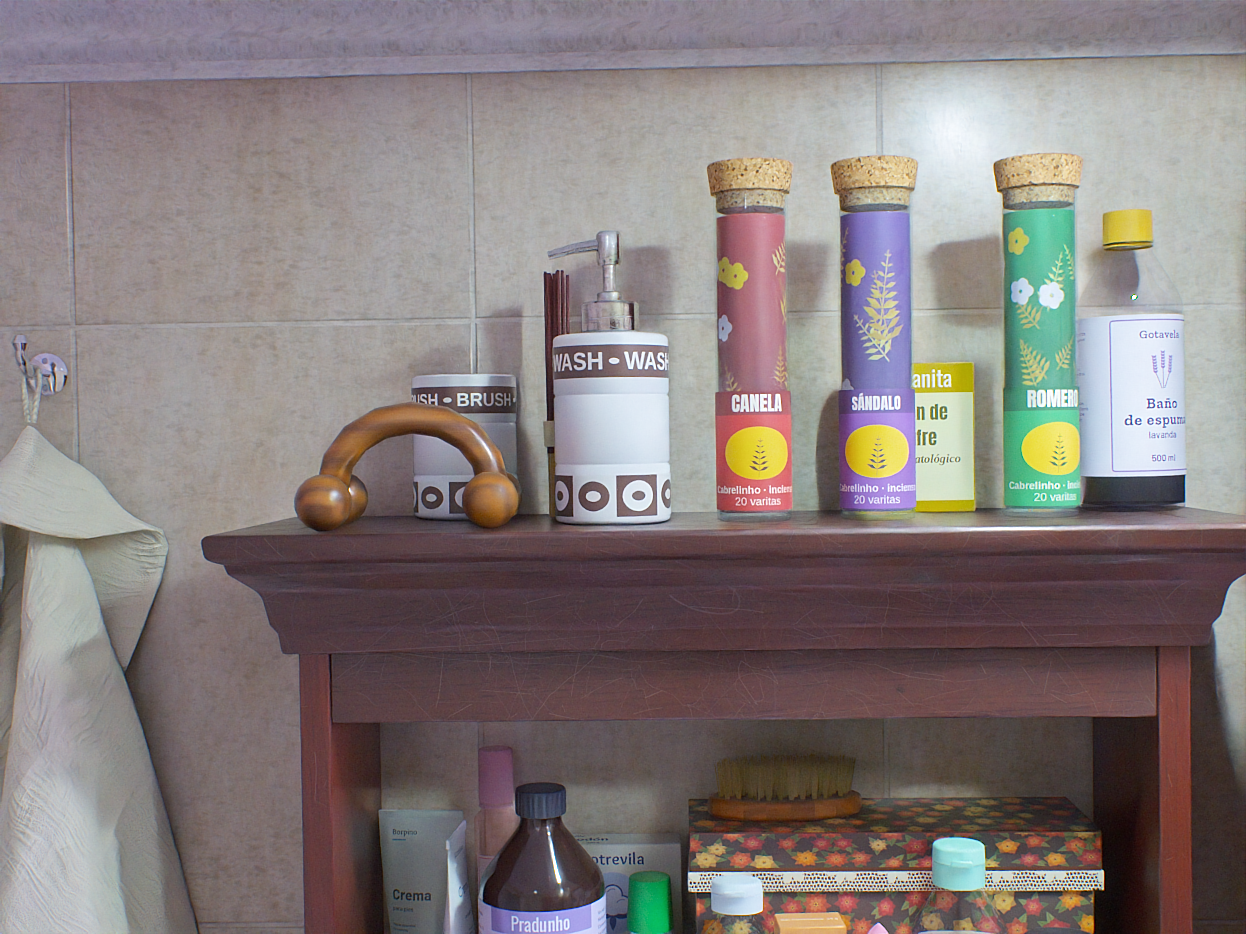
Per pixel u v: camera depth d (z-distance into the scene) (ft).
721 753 3.731
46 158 3.755
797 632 3.160
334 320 3.739
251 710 3.772
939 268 3.680
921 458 3.532
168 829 3.721
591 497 3.206
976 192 3.672
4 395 3.775
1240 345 3.658
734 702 3.207
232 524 3.762
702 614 3.149
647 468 3.222
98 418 3.767
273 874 3.781
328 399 3.745
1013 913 3.405
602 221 3.708
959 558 3.059
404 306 3.731
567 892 3.278
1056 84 3.658
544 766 3.748
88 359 3.764
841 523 3.149
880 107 3.676
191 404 3.758
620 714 3.216
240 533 3.133
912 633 3.152
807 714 3.202
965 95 3.667
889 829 3.409
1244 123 3.644
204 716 3.777
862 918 3.418
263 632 3.766
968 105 3.668
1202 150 3.650
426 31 3.645
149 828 3.649
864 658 3.194
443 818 3.664
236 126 3.736
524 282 3.719
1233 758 3.684
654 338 3.233
